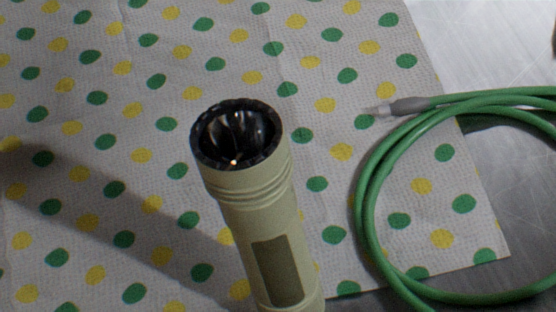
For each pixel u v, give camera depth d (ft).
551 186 2.182
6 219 2.209
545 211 2.150
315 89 2.349
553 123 2.267
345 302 2.065
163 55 2.430
